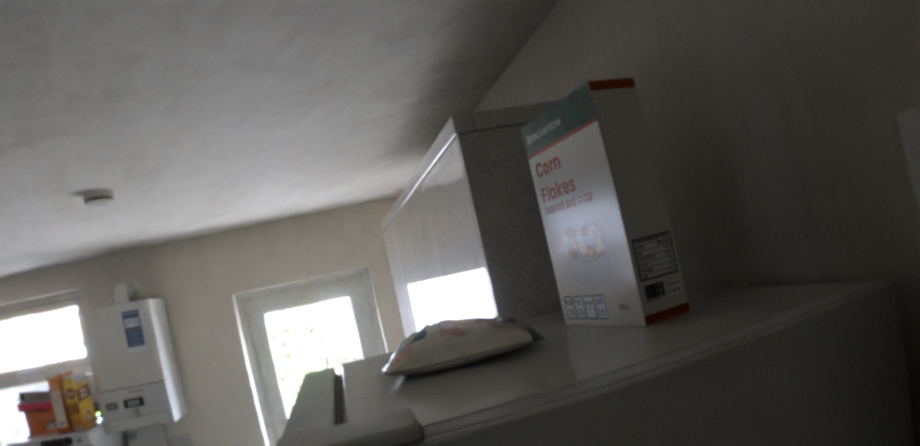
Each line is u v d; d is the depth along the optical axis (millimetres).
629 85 700
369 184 3078
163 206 2395
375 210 3726
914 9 480
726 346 463
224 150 1817
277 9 1013
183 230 3124
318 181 2687
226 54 1139
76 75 1018
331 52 1273
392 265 2651
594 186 711
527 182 1113
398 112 1877
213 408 3354
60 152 1400
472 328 694
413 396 569
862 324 498
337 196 3222
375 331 3751
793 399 469
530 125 837
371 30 1209
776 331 473
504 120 1118
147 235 2998
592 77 1193
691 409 446
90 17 840
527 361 626
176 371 3264
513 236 1093
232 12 977
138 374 2976
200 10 936
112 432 2901
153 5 872
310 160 2244
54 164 1476
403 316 2641
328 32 1167
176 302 3385
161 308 3255
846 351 489
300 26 1107
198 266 3442
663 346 529
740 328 517
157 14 904
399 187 3403
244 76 1278
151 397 2980
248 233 3535
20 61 888
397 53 1374
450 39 1359
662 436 437
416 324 2244
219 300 3446
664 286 674
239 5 960
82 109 1183
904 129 421
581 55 1217
